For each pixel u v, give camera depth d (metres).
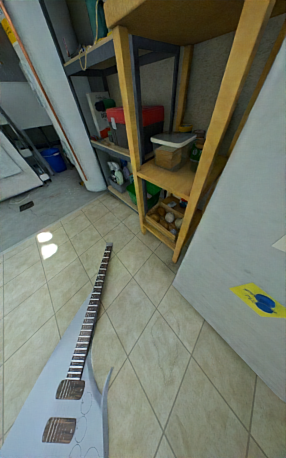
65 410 0.396
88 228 0.999
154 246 0.836
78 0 0.749
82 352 0.469
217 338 0.513
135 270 0.731
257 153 0.127
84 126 0.916
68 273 0.751
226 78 0.194
